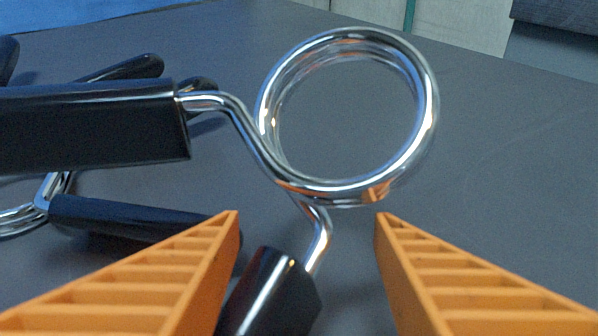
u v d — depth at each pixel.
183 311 0.070
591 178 0.249
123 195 0.238
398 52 0.123
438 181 0.247
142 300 0.078
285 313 0.103
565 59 0.499
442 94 0.354
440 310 0.077
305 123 0.311
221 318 0.100
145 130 0.129
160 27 0.537
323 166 0.262
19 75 0.397
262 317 0.098
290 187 0.117
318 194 0.114
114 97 0.123
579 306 0.072
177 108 0.126
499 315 0.069
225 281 0.106
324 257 0.124
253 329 0.096
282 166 0.119
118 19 0.573
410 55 0.121
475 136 0.293
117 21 0.564
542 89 0.362
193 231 0.108
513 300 0.077
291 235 0.209
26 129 0.126
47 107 0.123
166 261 0.094
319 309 0.118
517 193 0.237
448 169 0.258
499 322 0.069
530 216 0.220
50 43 0.482
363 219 0.219
